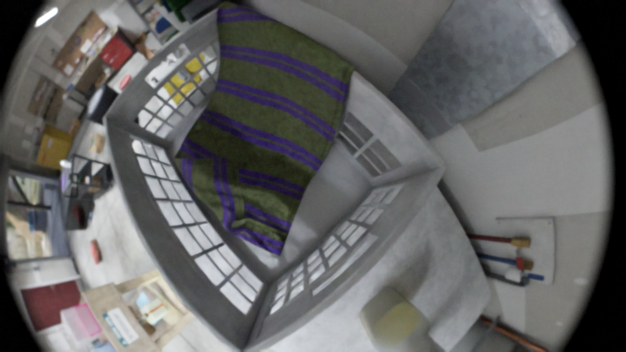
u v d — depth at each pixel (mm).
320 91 241
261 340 146
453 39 141
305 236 379
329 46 446
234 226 351
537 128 103
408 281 368
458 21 111
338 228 355
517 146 163
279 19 485
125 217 1665
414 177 218
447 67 187
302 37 194
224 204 375
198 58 295
